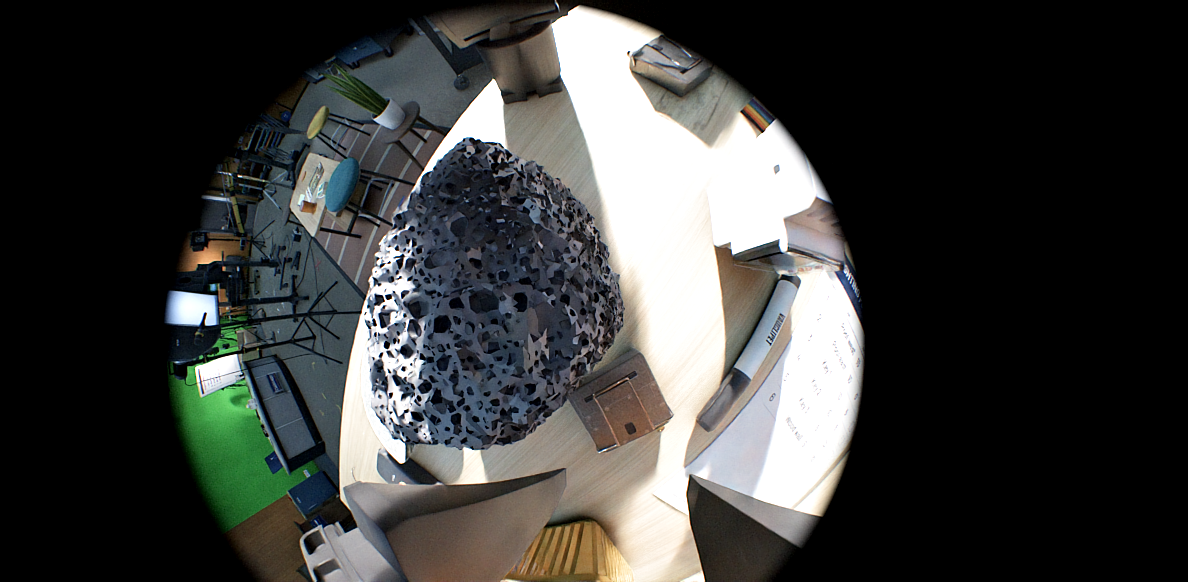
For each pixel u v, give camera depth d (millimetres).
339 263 1504
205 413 1705
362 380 201
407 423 51
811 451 80
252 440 2354
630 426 127
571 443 164
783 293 77
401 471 215
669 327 124
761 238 56
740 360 101
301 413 2304
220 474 1409
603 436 136
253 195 2383
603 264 72
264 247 2526
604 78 87
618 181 113
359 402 254
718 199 83
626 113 94
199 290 654
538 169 61
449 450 210
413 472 220
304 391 2380
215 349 1562
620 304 77
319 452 2453
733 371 104
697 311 115
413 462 232
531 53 66
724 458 120
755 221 57
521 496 59
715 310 110
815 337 74
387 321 55
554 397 51
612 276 75
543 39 55
